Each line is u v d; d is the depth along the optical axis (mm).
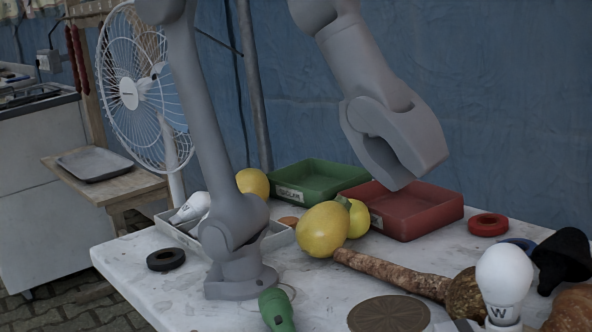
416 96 769
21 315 2531
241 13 1815
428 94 1411
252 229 946
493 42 1235
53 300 2641
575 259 793
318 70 1739
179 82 893
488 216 1072
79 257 2695
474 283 733
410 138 714
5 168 2442
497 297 607
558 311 722
